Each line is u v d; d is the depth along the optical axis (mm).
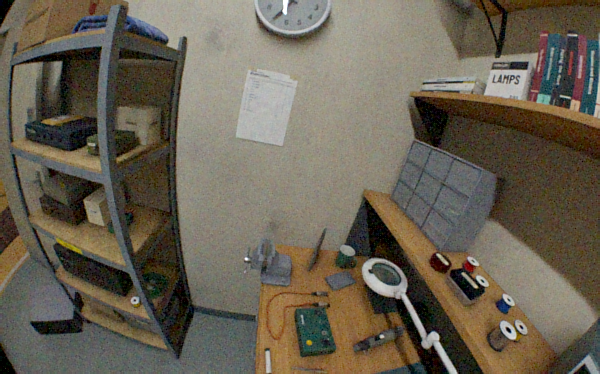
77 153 400
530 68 306
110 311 721
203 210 929
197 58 649
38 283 592
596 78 131
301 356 516
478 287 375
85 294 574
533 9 333
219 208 937
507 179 527
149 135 629
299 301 734
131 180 799
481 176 478
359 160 936
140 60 592
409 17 678
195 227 962
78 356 474
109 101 331
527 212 437
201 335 1106
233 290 1197
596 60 117
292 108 799
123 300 672
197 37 612
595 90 142
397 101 840
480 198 513
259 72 715
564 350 178
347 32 692
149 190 839
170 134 707
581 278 219
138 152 551
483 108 477
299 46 696
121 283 669
